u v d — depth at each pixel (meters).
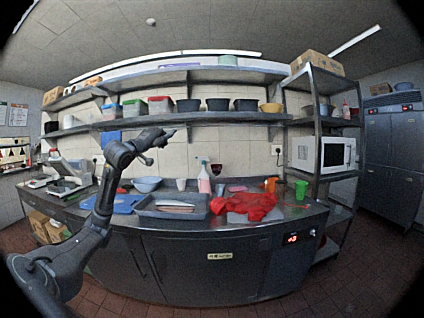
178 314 0.572
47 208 0.522
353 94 2.052
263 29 1.258
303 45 1.413
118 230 0.504
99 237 0.316
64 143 1.043
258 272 0.571
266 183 0.944
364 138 0.753
